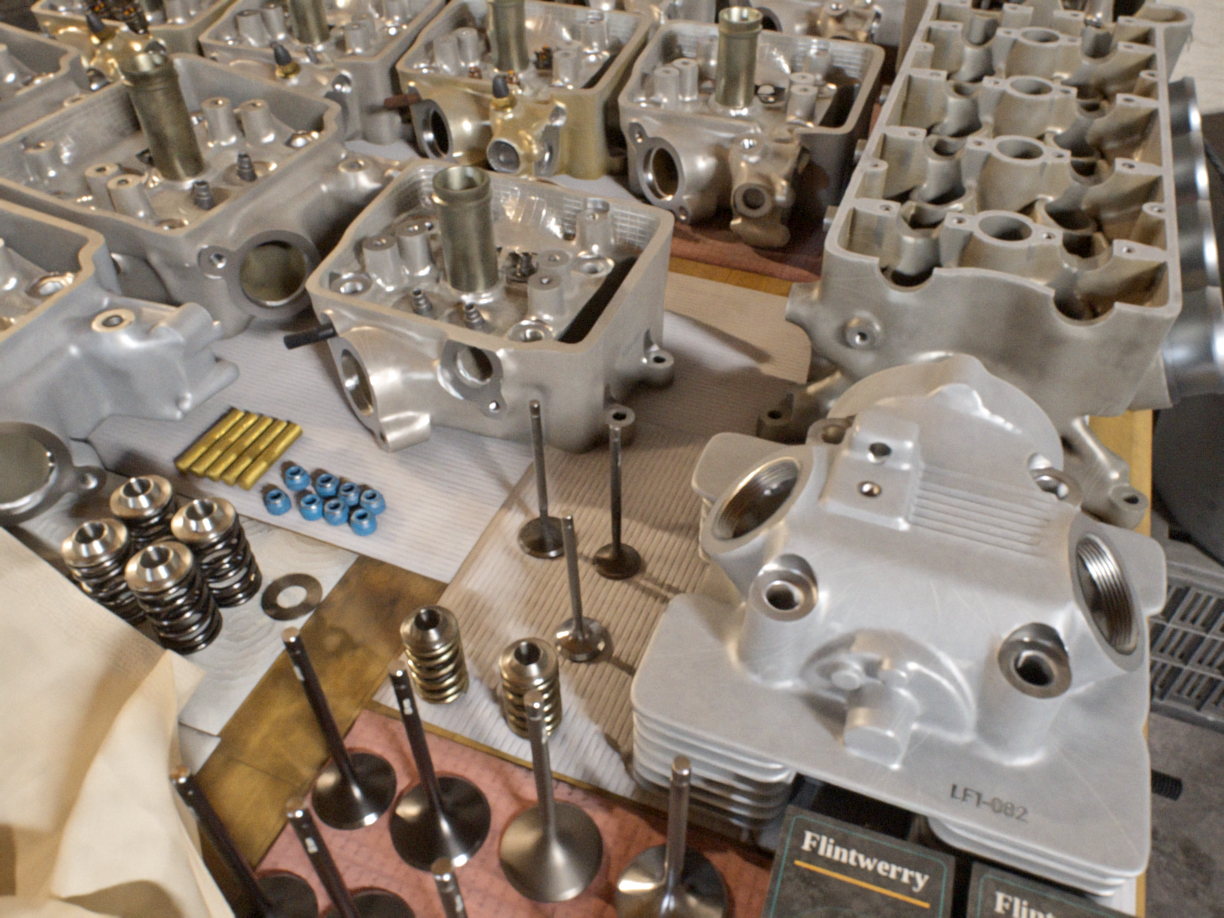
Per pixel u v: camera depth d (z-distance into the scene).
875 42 0.814
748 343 0.554
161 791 0.311
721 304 0.583
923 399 0.348
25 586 0.399
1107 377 0.419
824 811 0.348
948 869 0.285
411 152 0.735
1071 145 0.567
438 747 0.367
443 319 0.485
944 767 0.296
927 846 0.314
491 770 0.359
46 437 0.433
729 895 0.325
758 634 0.305
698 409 0.512
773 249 0.628
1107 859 0.275
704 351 0.549
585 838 0.335
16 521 0.443
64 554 0.381
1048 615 0.285
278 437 0.488
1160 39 0.612
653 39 0.696
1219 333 0.421
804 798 0.352
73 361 0.463
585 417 0.470
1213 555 1.090
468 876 0.331
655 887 0.319
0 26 0.700
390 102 0.678
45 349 0.454
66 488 0.450
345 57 0.727
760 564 0.319
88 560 0.379
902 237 0.459
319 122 0.627
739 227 0.615
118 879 0.311
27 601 0.394
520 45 0.695
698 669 0.322
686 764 0.262
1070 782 0.292
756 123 0.618
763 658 0.311
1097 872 0.274
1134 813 0.284
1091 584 0.327
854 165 0.674
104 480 0.460
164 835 0.316
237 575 0.431
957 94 0.580
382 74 0.708
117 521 0.394
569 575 0.368
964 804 0.287
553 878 0.325
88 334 0.461
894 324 0.437
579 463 0.481
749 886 0.327
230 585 0.410
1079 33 0.646
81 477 0.462
